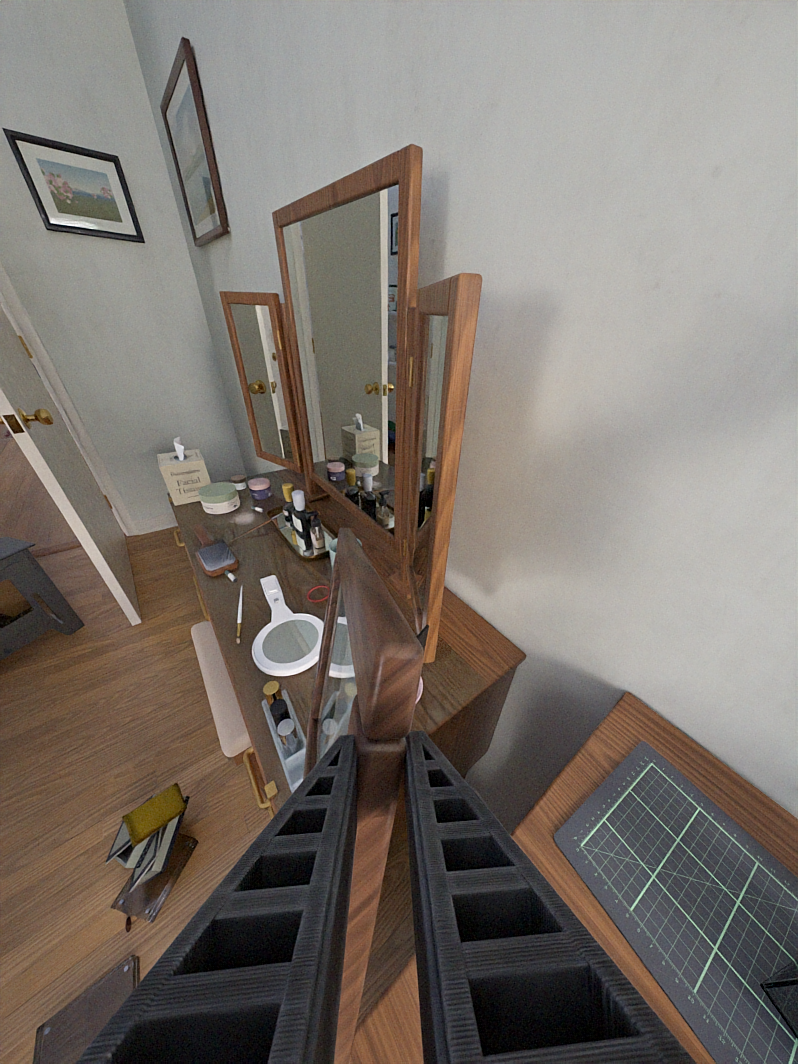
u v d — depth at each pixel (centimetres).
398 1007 25.6
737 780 39.4
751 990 26.9
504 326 46.4
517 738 74.2
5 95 125.6
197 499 104.7
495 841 5.4
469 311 26.2
